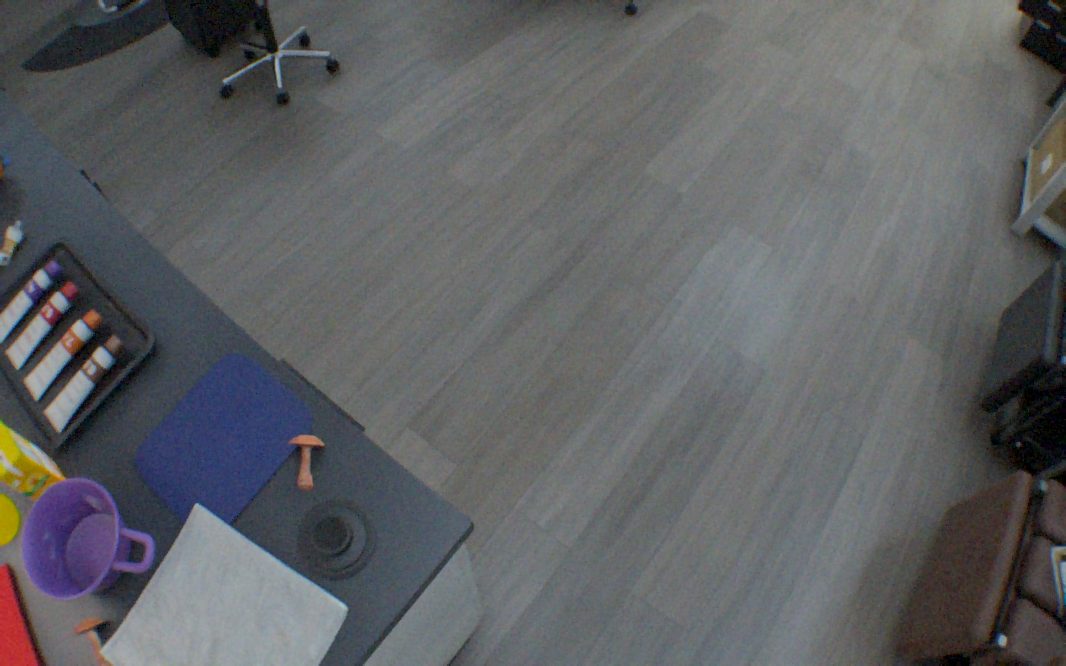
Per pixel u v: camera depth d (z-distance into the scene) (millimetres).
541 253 1961
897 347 1864
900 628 1420
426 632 776
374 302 1838
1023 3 2933
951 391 1793
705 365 1792
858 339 1870
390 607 575
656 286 1923
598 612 1434
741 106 2415
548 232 2006
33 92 2359
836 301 1940
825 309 1920
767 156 2268
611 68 2481
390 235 1968
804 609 1448
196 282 1843
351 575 585
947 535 1379
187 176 2075
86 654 514
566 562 1493
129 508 599
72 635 521
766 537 1543
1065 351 1385
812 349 1841
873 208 2176
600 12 2713
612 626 1418
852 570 1501
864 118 2462
